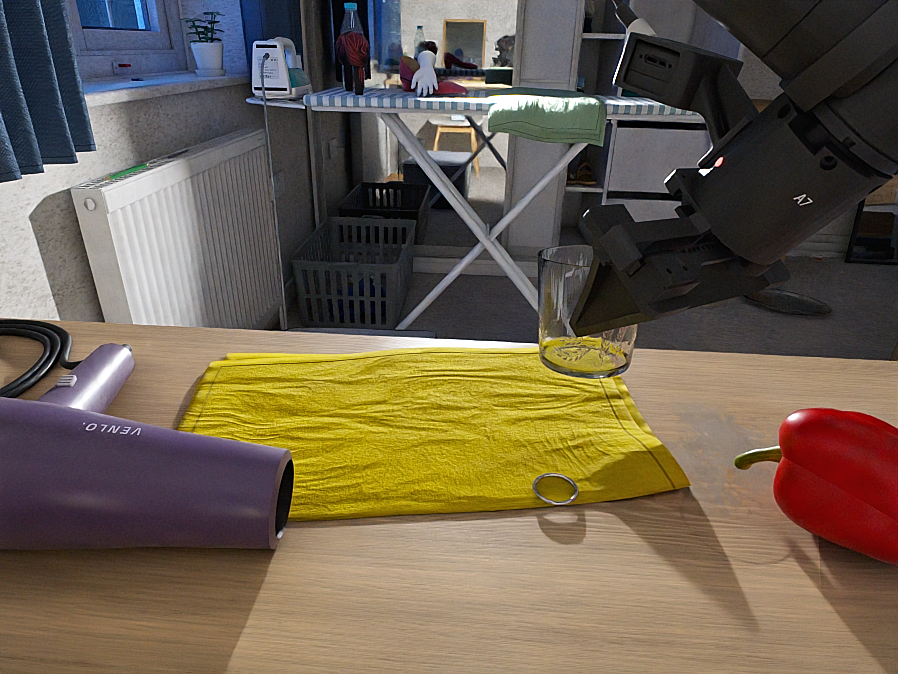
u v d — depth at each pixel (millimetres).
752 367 500
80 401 351
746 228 253
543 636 267
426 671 250
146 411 421
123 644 257
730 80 269
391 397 441
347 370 473
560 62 2407
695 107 272
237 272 1668
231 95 1782
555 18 2336
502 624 272
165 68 1760
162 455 284
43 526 269
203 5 1803
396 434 399
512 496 347
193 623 268
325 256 2585
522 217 2713
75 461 272
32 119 837
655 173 2618
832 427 297
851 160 227
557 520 333
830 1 194
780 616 278
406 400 437
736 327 2337
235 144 1602
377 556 307
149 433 294
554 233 2732
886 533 279
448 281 1764
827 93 210
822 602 285
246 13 1686
